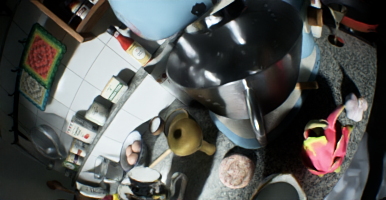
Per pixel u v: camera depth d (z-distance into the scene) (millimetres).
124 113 413
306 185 120
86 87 367
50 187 328
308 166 114
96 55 332
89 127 404
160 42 406
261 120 85
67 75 309
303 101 171
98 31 296
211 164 263
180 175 240
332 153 75
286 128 180
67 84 323
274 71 82
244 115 145
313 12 111
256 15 171
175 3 58
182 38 223
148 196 159
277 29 155
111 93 379
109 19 292
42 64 211
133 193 157
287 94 120
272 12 137
